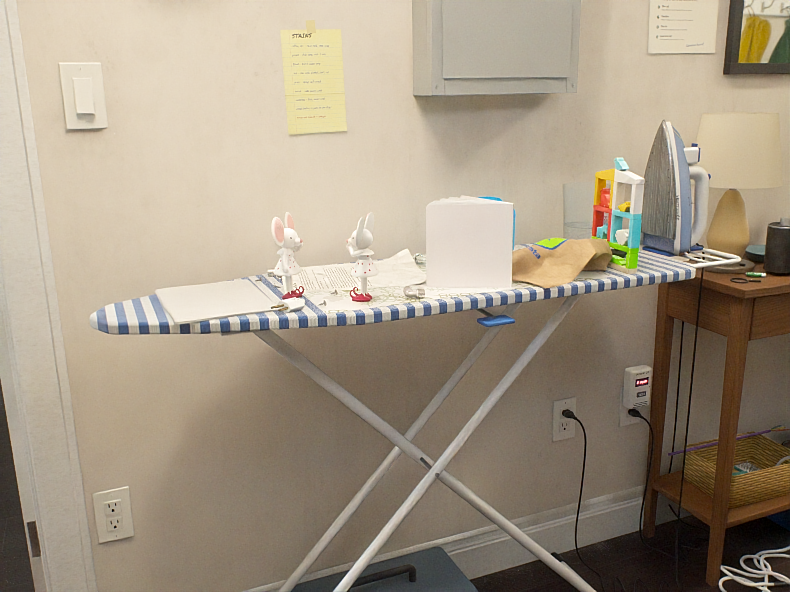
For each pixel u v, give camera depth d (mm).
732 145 1754
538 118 1754
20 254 1377
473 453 1905
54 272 1419
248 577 1734
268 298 1316
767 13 1937
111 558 1594
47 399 1455
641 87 1848
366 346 1715
